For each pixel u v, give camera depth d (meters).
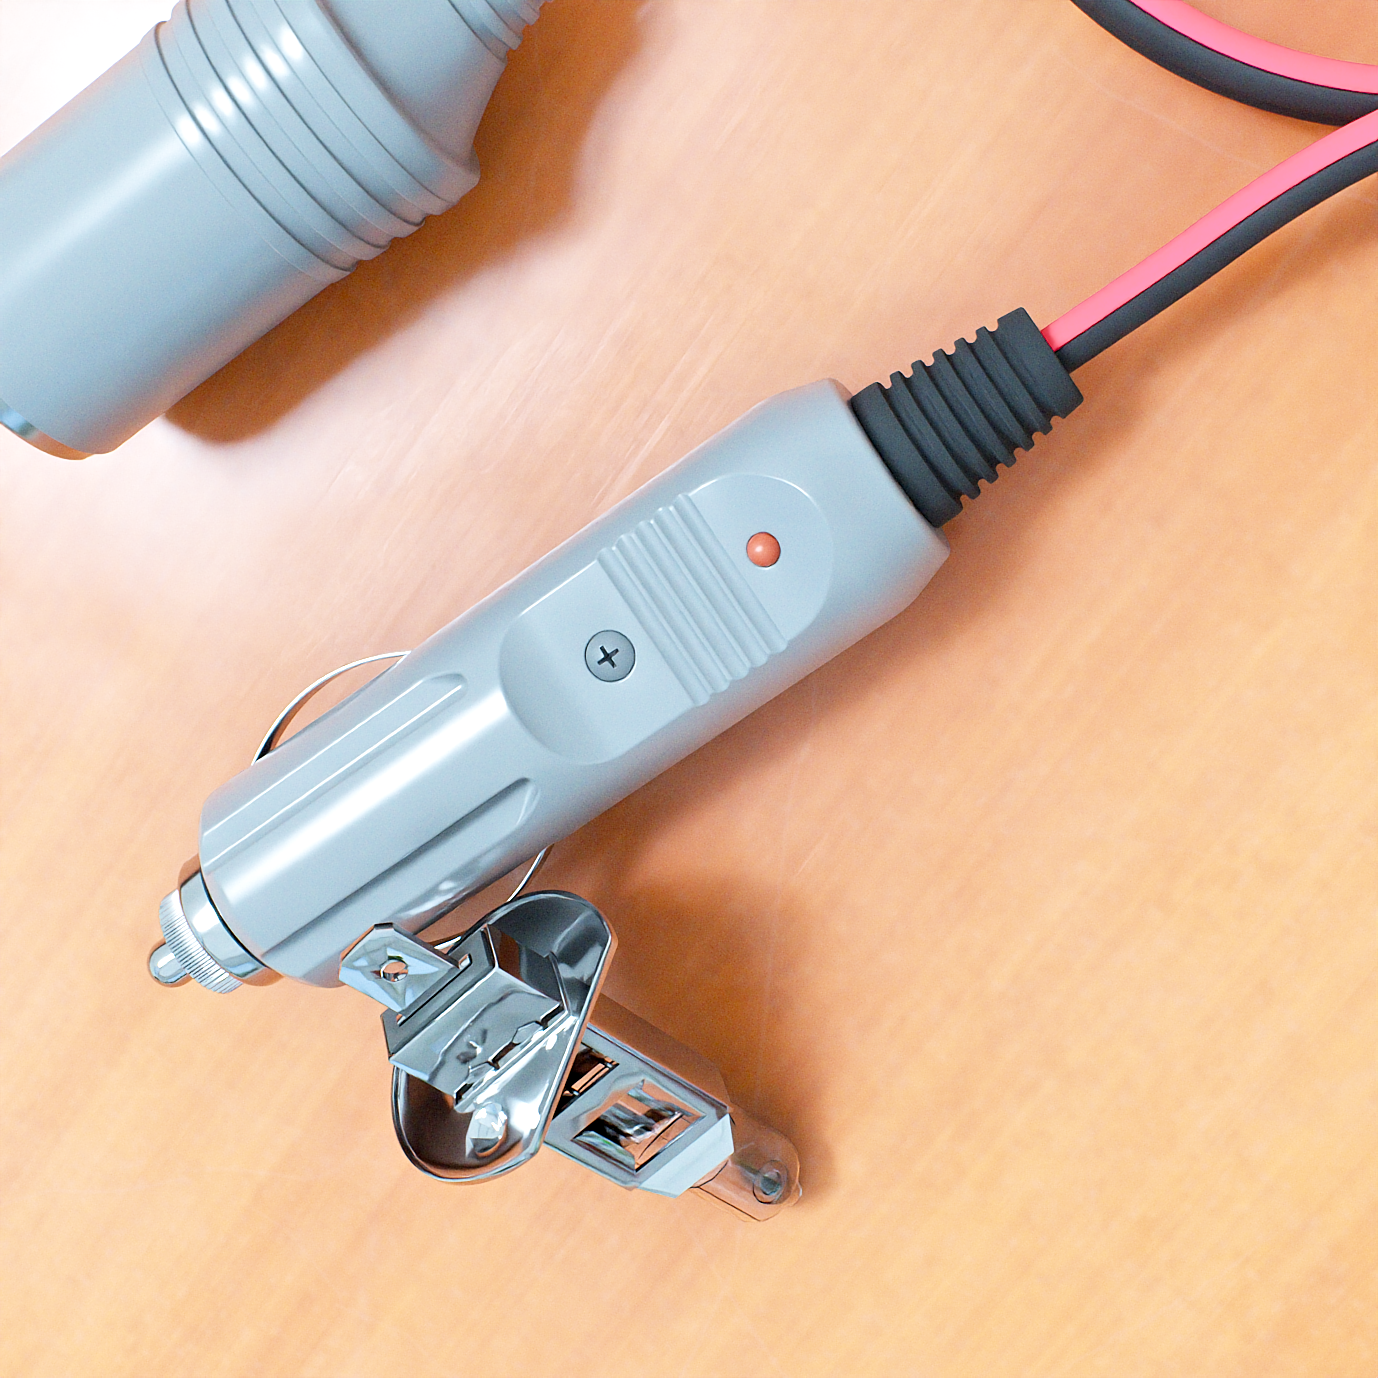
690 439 0.175
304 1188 0.193
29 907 0.194
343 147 0.153
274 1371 0.196
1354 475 0.165
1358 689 0.167
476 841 0.164
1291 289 0.164
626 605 0.159
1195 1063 0.174
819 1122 0.182
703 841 0.180
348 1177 0.192
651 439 0.175
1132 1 0.150
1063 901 0.175
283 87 0.151
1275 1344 0.177
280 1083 0.192
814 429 0.154
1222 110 0.163
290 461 0.182
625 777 0.163
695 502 0.157
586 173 0.173
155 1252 0.197
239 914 0.165
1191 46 0.150
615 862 0.182
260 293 0.161
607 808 0.167
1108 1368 0.180
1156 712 0.171
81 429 0.164
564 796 0.162
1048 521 0.170
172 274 0.157
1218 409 0.166
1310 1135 0.173
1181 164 0.164
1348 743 0.168
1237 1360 0.178
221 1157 0.194
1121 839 0.173
